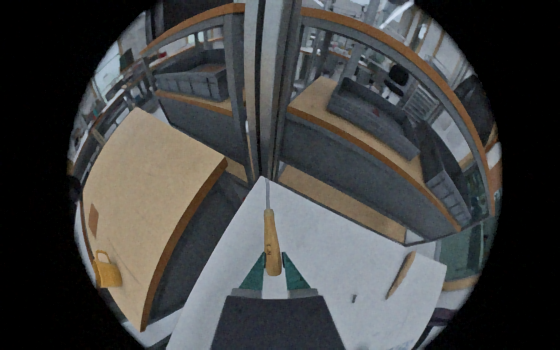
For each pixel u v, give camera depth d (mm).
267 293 191
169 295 245
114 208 179
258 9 76
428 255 899
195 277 437
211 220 431
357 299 189
